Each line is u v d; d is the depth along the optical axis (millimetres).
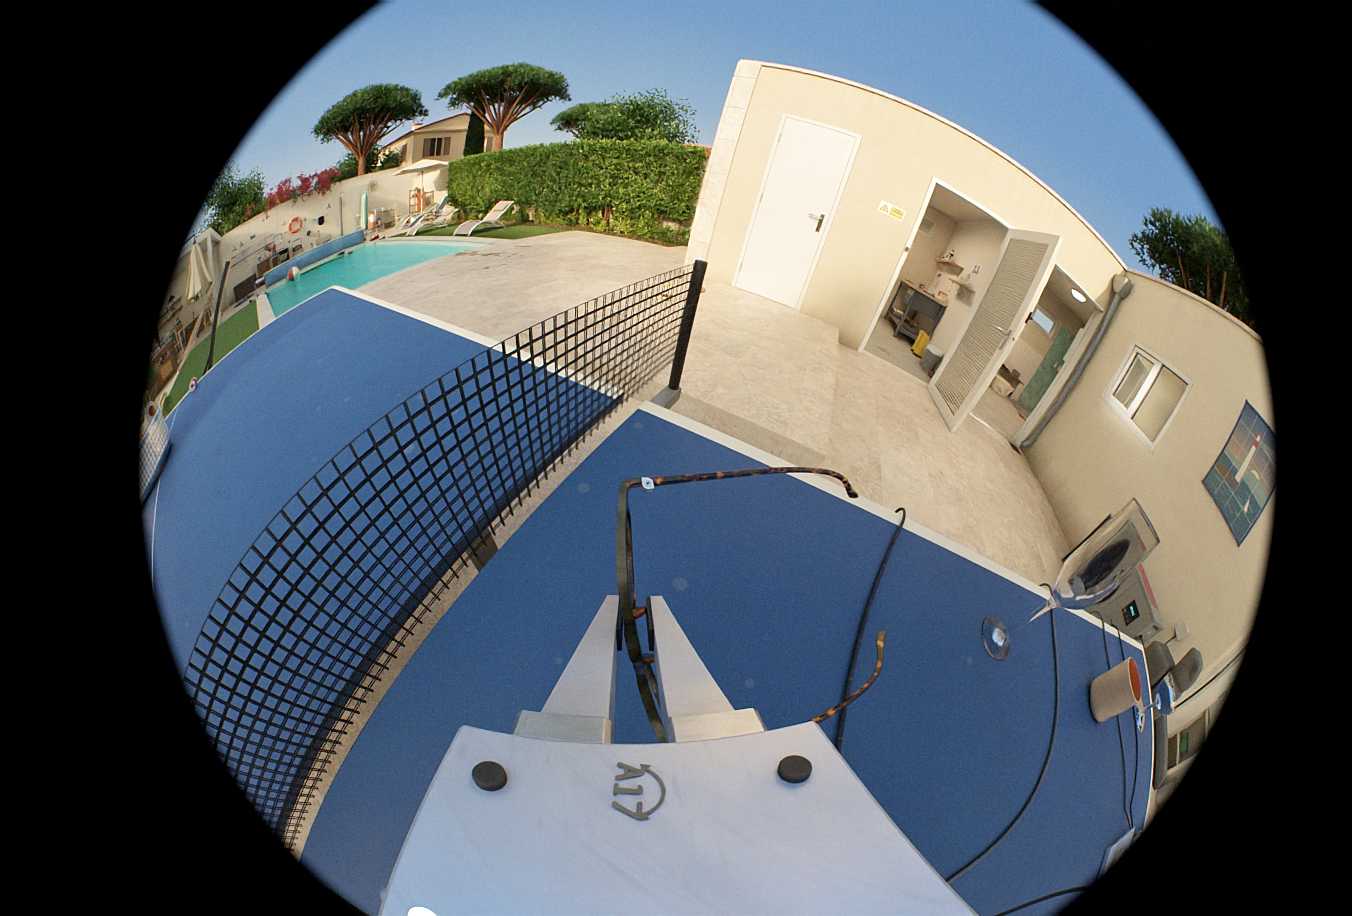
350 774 60
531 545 235
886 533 335
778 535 301
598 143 4790
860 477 1677
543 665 176
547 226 5926
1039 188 1332
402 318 442
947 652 238
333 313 422
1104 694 154
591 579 230
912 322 4780
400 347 374
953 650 240
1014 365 4888
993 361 2038
